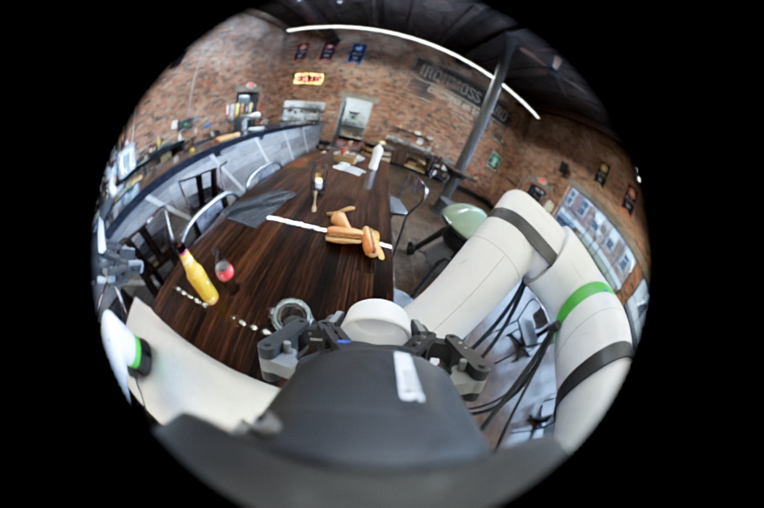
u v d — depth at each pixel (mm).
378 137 5519
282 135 2461
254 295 449
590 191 1645
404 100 4375
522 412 924
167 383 152
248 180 838
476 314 187
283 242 627
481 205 5978
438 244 1859
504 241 177
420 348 93
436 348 121
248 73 2137
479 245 200
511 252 171
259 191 831
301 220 747
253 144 1801
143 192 339
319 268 595
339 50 2847
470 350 96
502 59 879
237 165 1672
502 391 1159
